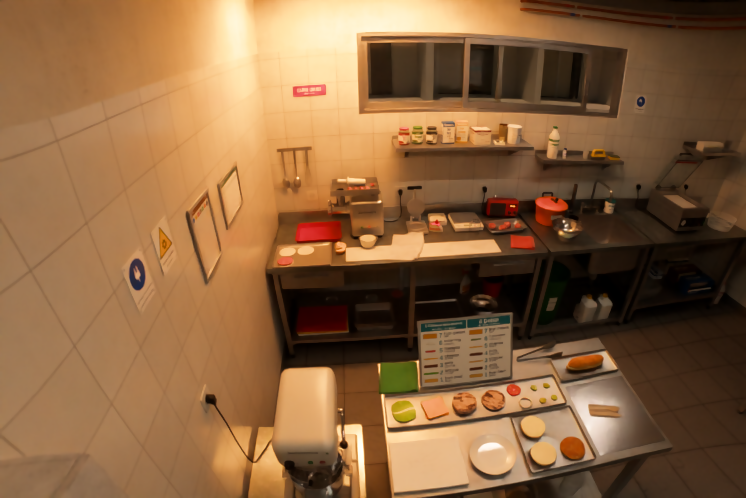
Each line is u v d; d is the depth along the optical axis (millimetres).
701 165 3211
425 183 3116
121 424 820
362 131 2867
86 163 771
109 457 755
